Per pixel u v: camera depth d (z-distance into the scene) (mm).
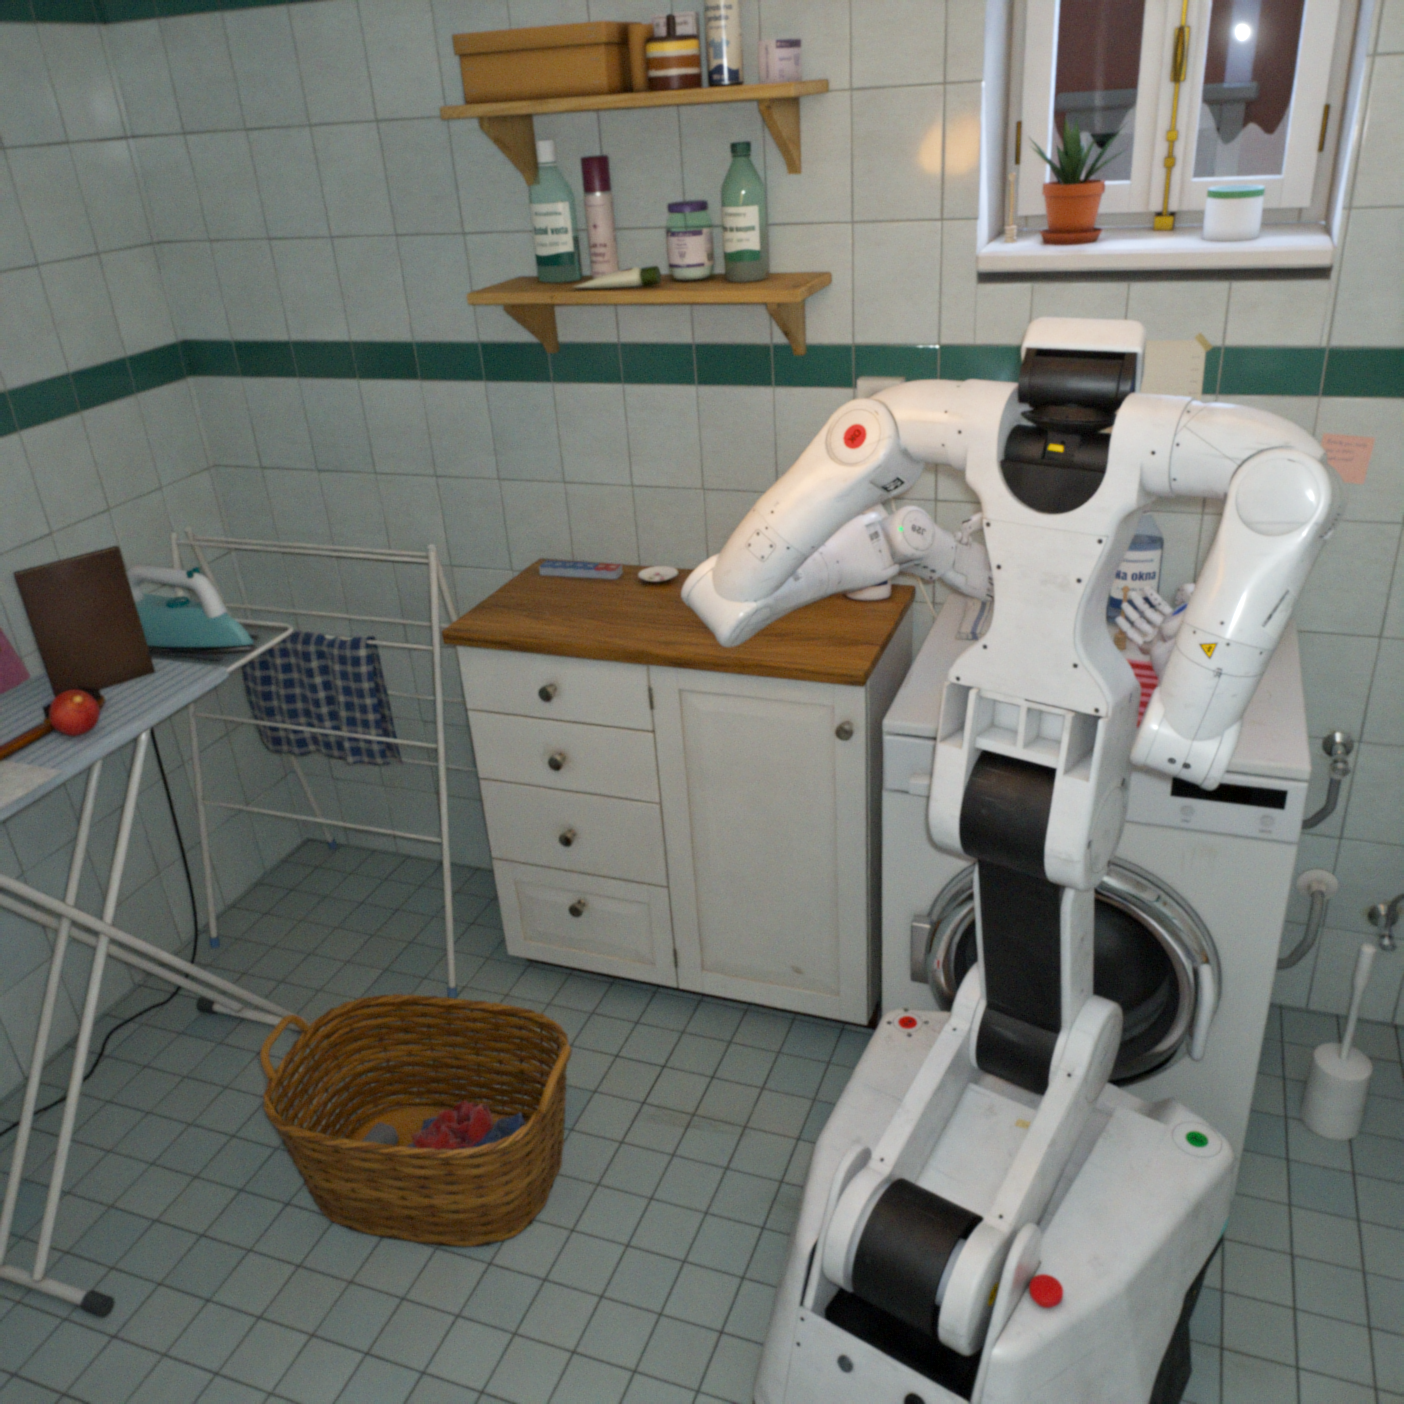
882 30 1973
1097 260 1991
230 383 2734
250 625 2616
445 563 2746
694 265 2141
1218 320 1989
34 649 2452
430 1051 2541
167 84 2461
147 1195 2249
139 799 2749
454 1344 1941
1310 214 2110
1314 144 2030
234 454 2819
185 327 2709
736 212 2064
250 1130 2377
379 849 3235
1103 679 1374
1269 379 2000
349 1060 2327
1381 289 1891
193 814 2910
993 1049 1718
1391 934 2273
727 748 2247
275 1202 2216
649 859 2429
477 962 2792
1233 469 1222
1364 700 2175
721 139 2135
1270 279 1952
